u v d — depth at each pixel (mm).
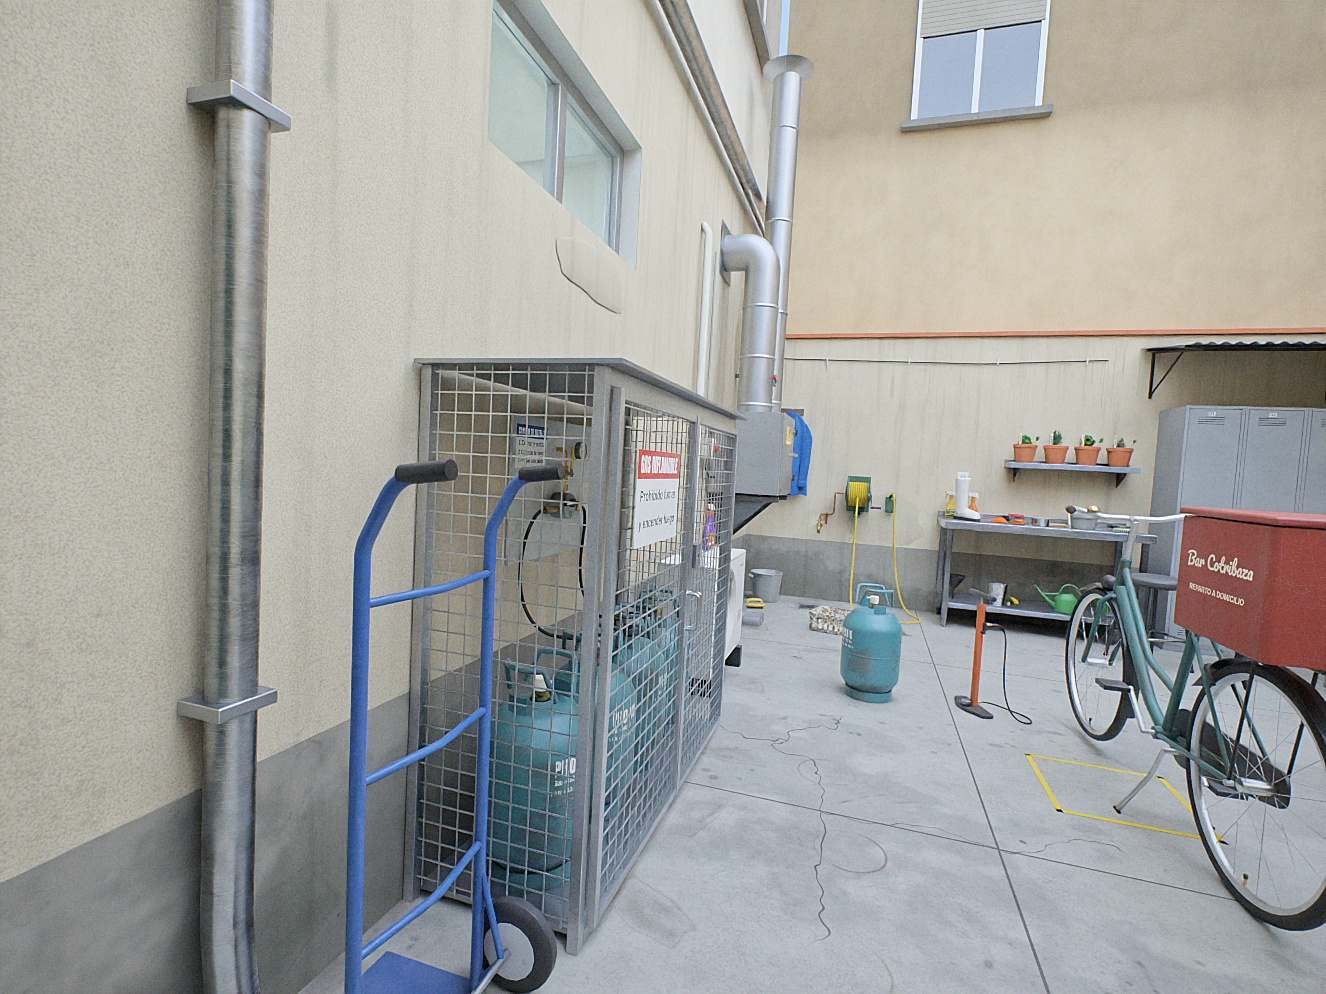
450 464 924
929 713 3160
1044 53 5439
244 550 1063
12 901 871
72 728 927
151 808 1041
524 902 1378
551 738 1514
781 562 5982
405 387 1537
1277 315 5016
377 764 1529
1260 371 4808
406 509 1570
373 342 1430
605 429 1437
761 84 5383
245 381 1046
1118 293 5344
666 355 3426
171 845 1073
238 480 1049
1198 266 5166
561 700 1750
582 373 1456
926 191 5782
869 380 5688
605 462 1450
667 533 1847
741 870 1842
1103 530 4820
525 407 2074
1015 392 5328
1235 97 5056
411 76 1486
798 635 4535
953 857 1962
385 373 1471
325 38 1256
